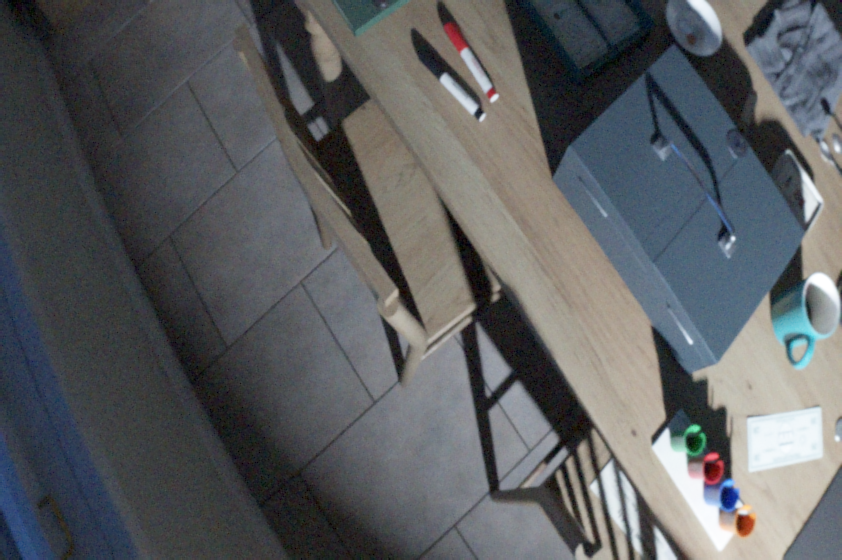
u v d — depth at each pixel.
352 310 1.563
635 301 0.803
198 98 1.691
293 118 0.989
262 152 1.653
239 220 1.612
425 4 0.898
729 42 0.896
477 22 0.891
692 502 0.739
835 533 0.722
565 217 0.827
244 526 1.293
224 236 1.603
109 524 0.686
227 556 1.082
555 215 0.828
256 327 1.552
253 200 1.624
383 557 1.434
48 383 0.723
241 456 1.483
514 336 1.550
